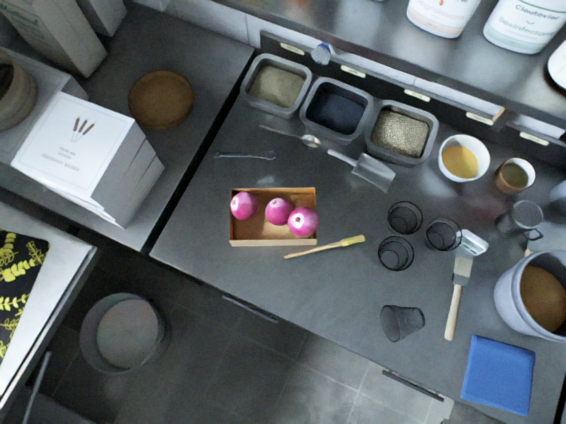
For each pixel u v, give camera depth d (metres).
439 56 0.729
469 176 1.123
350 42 0.744
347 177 1.158
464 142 1.138
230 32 1.279
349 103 1.195
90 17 1.244
